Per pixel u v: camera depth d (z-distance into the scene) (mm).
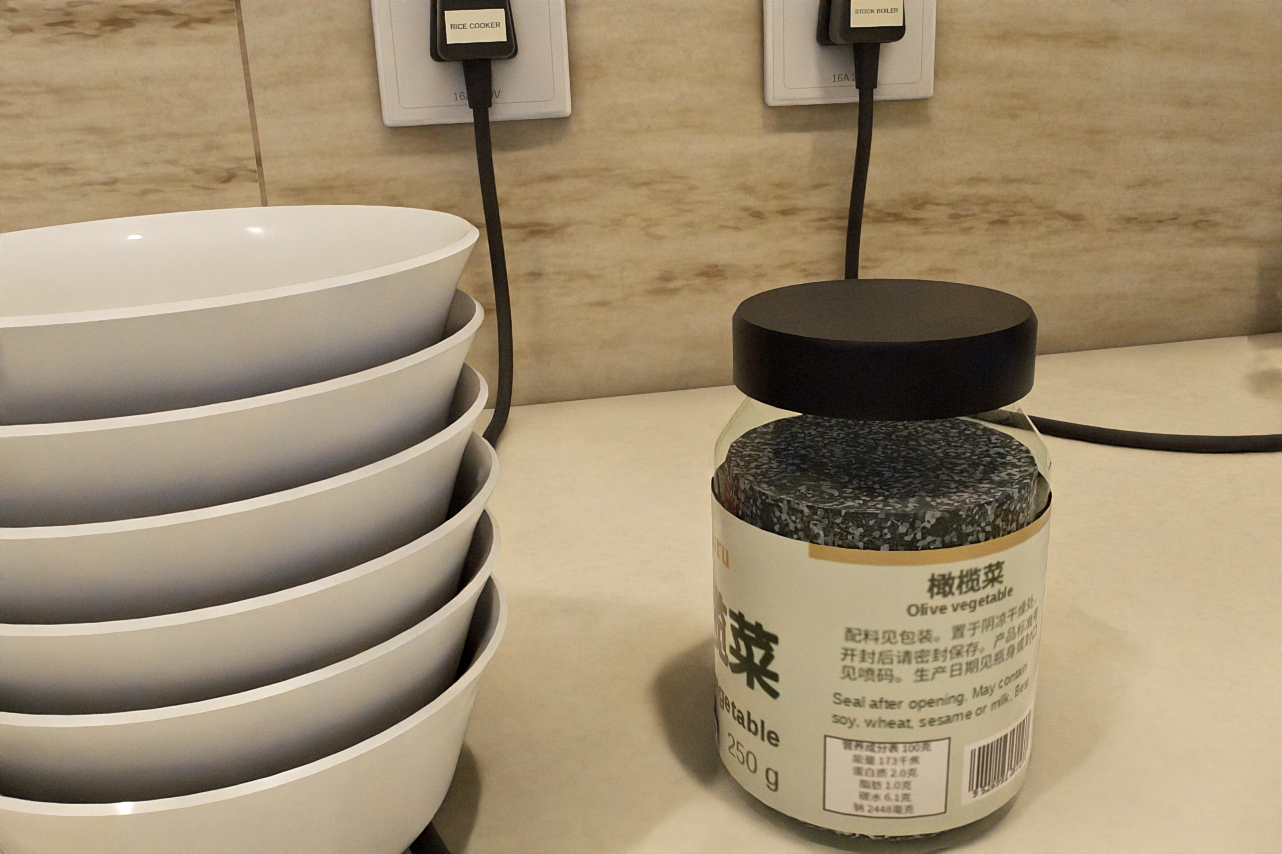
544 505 439
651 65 535
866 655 224
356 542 188
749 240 570
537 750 285
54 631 166
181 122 502
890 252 587
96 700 177
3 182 494
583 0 520
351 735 197
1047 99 579
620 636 339
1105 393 545
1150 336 633
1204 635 324
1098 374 576
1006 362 216
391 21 498
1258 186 618
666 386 585
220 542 170
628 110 539
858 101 553
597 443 506
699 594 363
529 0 507
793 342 217
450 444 198
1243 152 610
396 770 203
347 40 505
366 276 173
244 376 168
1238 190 617
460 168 532
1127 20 575
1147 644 321
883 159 571
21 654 170
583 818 258
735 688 248
